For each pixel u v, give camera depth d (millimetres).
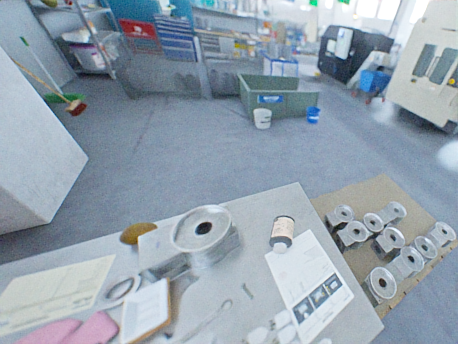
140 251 508
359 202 1787
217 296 555
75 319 466
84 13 2758
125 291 511
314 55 10445
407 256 1306
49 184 1326
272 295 582
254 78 3468
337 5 15945
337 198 1775
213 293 559
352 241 1305
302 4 18448
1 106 1126
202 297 547
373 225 1598
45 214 1254
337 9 16144
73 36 2838
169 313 482
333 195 1797
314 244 743
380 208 1775
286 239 657
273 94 2933
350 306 598
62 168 1461
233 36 5048
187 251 528
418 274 1325
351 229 1403
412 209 1845
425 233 1634
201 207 648
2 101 1137
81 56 3000
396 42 11889
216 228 616
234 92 3526
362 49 5185
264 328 508
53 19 2874
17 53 2195
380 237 1375
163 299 494
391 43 5595
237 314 531
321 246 742
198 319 508
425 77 3740
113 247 606
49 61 2632
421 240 1442
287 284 614
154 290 516
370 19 15507
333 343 520
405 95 4230
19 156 1168
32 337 430
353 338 536
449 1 3354
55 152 1428
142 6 4639
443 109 3590
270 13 17528
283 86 3863
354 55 5167
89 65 3100
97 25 4144
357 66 5453
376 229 1446
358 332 549
